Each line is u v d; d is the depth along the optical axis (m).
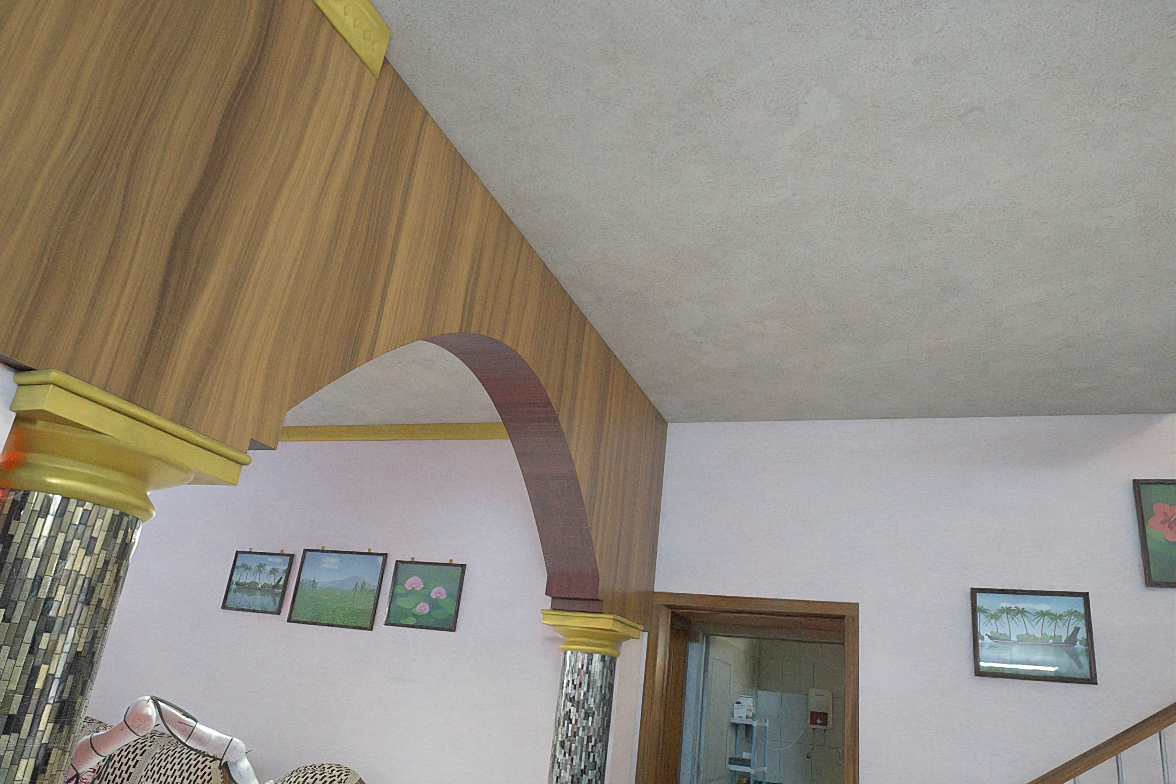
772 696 7.796
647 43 2.048
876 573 3.996
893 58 1.999
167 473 1.463
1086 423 3.917
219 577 5.435
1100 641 3.548
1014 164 2.309
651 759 4.062
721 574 4.265
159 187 1.496
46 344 1.284
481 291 2.662
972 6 1.826
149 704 2.512
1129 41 1.857
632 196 2.674
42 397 1.241
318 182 1.920
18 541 1.288
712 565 4.300
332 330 1.955
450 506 5.011
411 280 2.280
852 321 3.310
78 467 1.358
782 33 1.968
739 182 2.540
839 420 4.362
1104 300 2.934
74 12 1.337
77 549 1.329
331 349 1.949
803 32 1.957
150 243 1.475
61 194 1.313
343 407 5.112
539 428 3.292
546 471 3.429
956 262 2.818
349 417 5.295
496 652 4.535
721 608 4.219
